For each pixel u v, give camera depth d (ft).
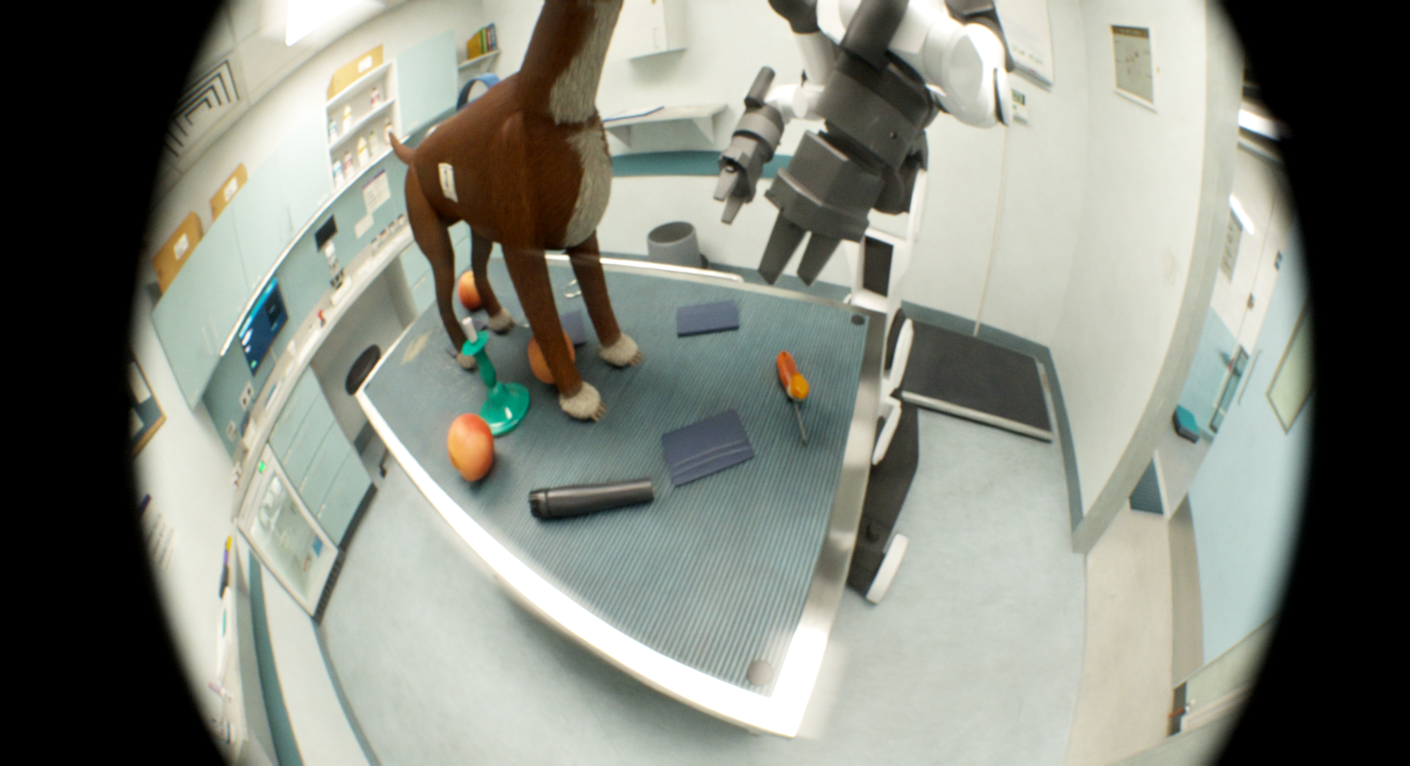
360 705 1.918
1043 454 4.382
